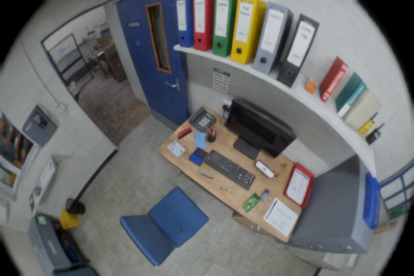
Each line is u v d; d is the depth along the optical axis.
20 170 0.479
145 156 1.926
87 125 1.241
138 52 1.065
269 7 0.221
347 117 0.341
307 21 0.178
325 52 0.331
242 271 1.194
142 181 1.750
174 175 1.797
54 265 0.417
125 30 0.850
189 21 0.451
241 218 1.187
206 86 1.149
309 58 0.431
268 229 0.838
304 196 0.931
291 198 0.934
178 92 1.243
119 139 2.073
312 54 0.400
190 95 1.402
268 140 0.911
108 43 2.530
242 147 1.146
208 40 0.509
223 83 1.000
